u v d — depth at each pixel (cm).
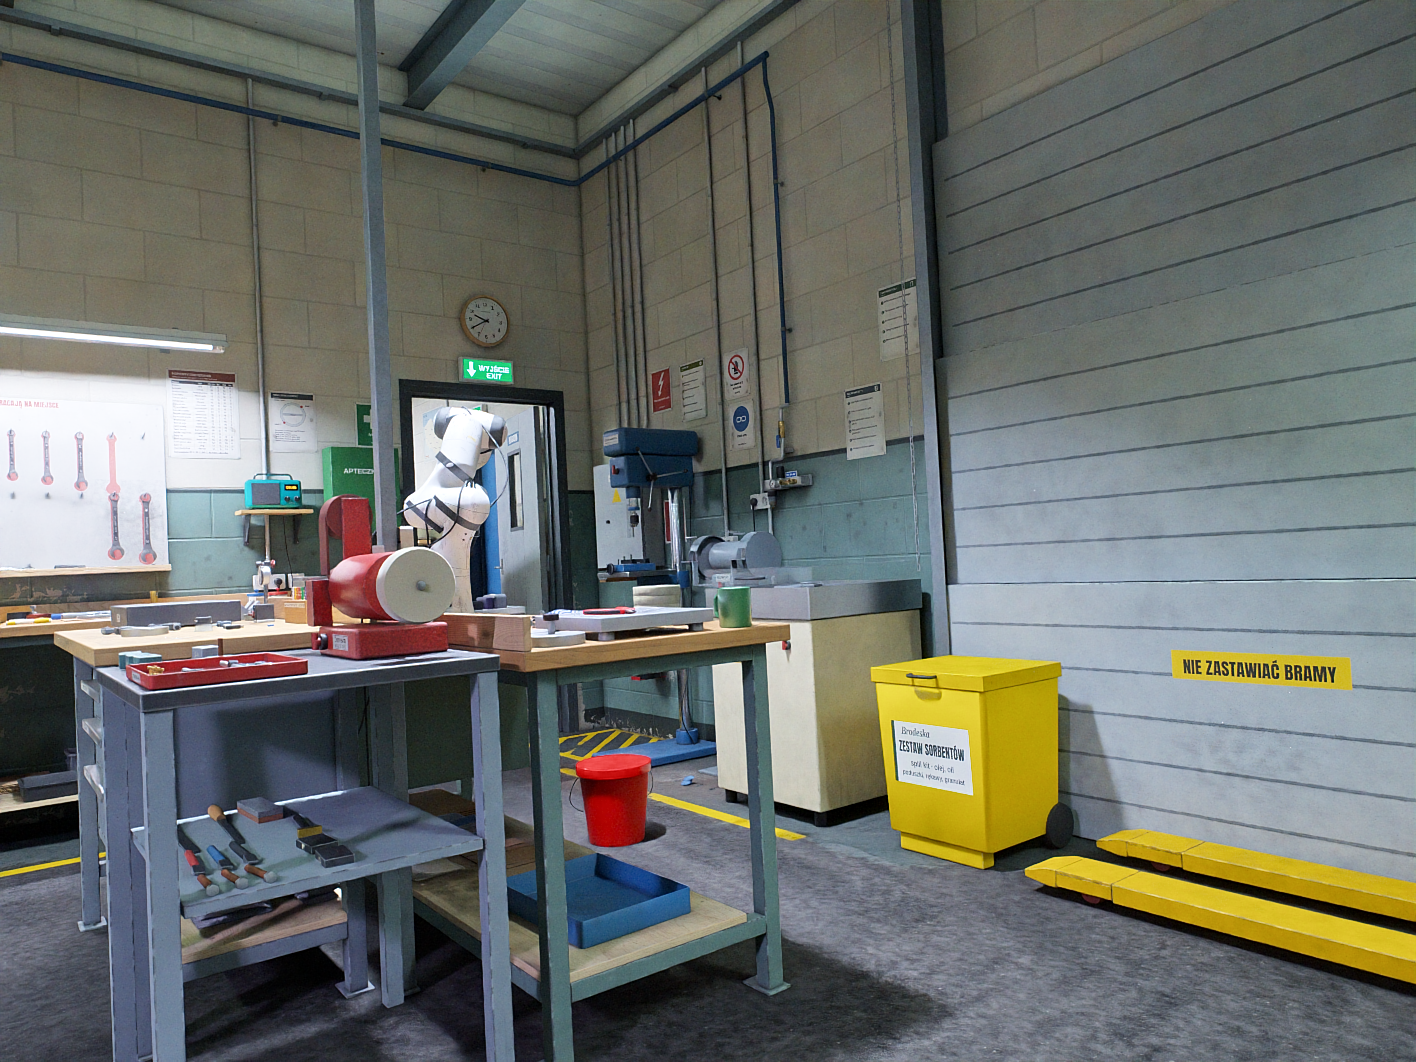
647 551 546.6
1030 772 314.0
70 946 278.4
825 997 222.7
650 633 220.9
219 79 491.7
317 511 510.7
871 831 353.0
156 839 149.5
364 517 218.3
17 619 408.7
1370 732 262.3
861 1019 211.4
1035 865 286.5
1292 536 281.3
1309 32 279.1
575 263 613.9
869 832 351.8
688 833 362.2
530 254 594.7
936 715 314.4
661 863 327.8
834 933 259.9
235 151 494.7
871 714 377.4
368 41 242.0
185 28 483.3
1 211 433.9
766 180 475.6
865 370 426.7
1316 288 274.7
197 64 482.5
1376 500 264.3
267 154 504.1
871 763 376.1
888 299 414.7
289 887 160.8
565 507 600.6
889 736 331.2
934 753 316.0
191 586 472.9
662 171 545.5
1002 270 363.3
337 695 238.5
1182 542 306.9
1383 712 259.8
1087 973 228.3
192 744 222.4
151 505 462.6
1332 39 274.4
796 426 463.0
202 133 485.7
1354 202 271.2
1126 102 323.1
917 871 306.6
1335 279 270.8
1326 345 273.0
